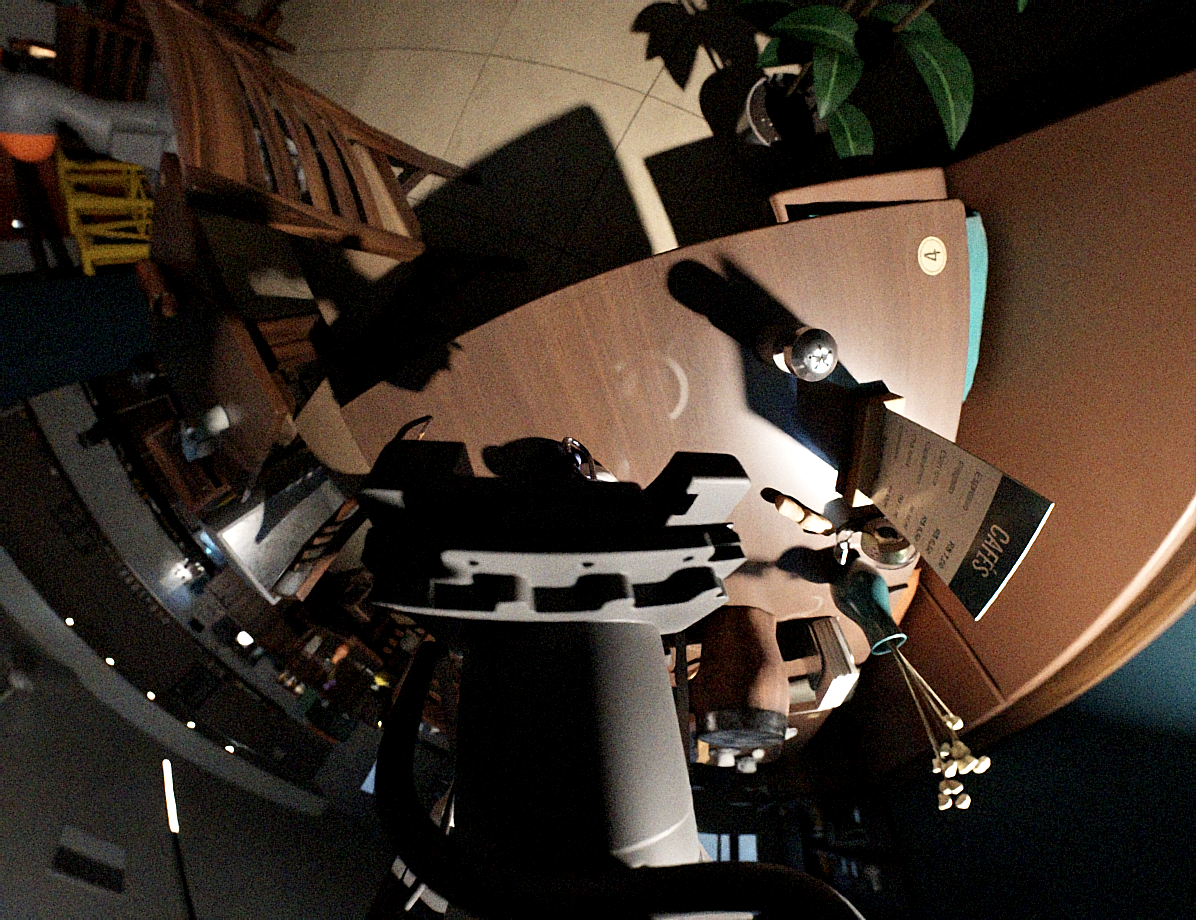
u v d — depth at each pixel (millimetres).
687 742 58
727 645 317
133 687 1048
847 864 492
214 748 1453
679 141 595
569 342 259
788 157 424
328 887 878
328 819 2042
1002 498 83
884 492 203
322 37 463
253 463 556
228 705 2063
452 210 831
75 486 1177
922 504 153
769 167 490
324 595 2503
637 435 286
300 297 1127
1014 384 226
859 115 249
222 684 2121
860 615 228
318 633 1337
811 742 917
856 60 158
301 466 1391
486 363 287
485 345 278
